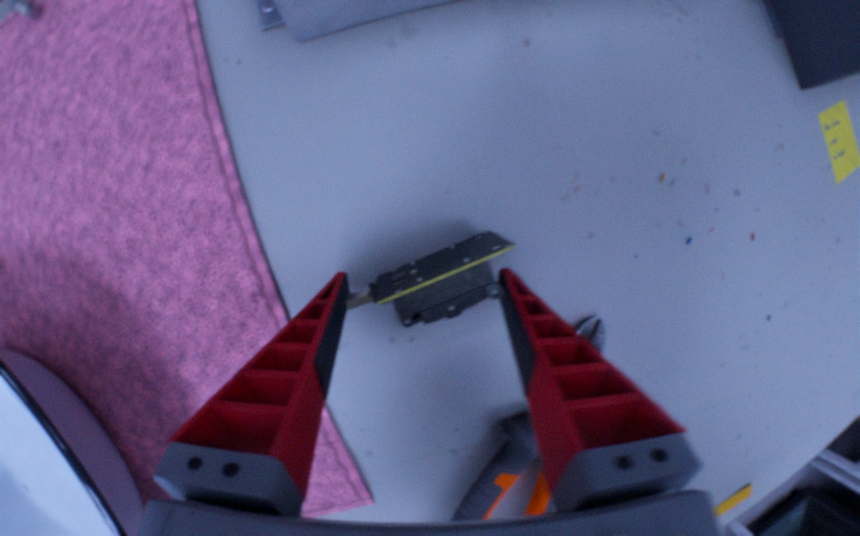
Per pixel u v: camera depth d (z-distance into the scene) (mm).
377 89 188
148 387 190
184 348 190
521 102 192
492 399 205
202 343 190
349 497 202
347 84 186
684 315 208
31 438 186
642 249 203
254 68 183
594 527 62
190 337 189
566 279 201
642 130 197
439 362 201
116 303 185
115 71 173
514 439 185
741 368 216
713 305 209
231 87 183
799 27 176
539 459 210
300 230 192
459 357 202
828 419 232
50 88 169
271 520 66
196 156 181
